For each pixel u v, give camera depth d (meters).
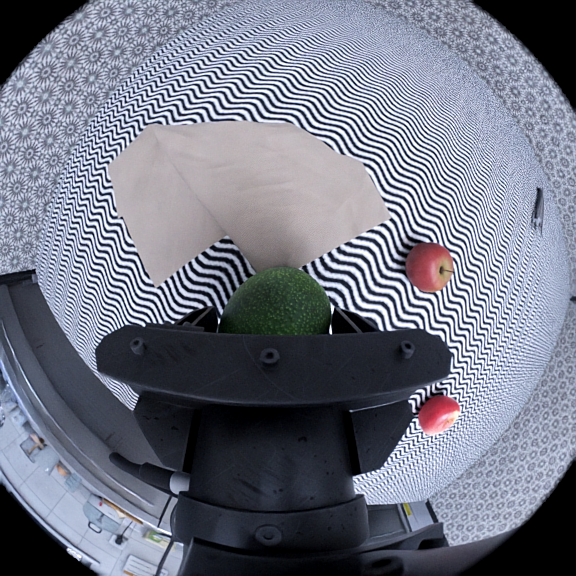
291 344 0.051
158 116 0.204
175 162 0.200
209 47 0.173
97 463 0.285
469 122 0.175
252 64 0.186
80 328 0.267
